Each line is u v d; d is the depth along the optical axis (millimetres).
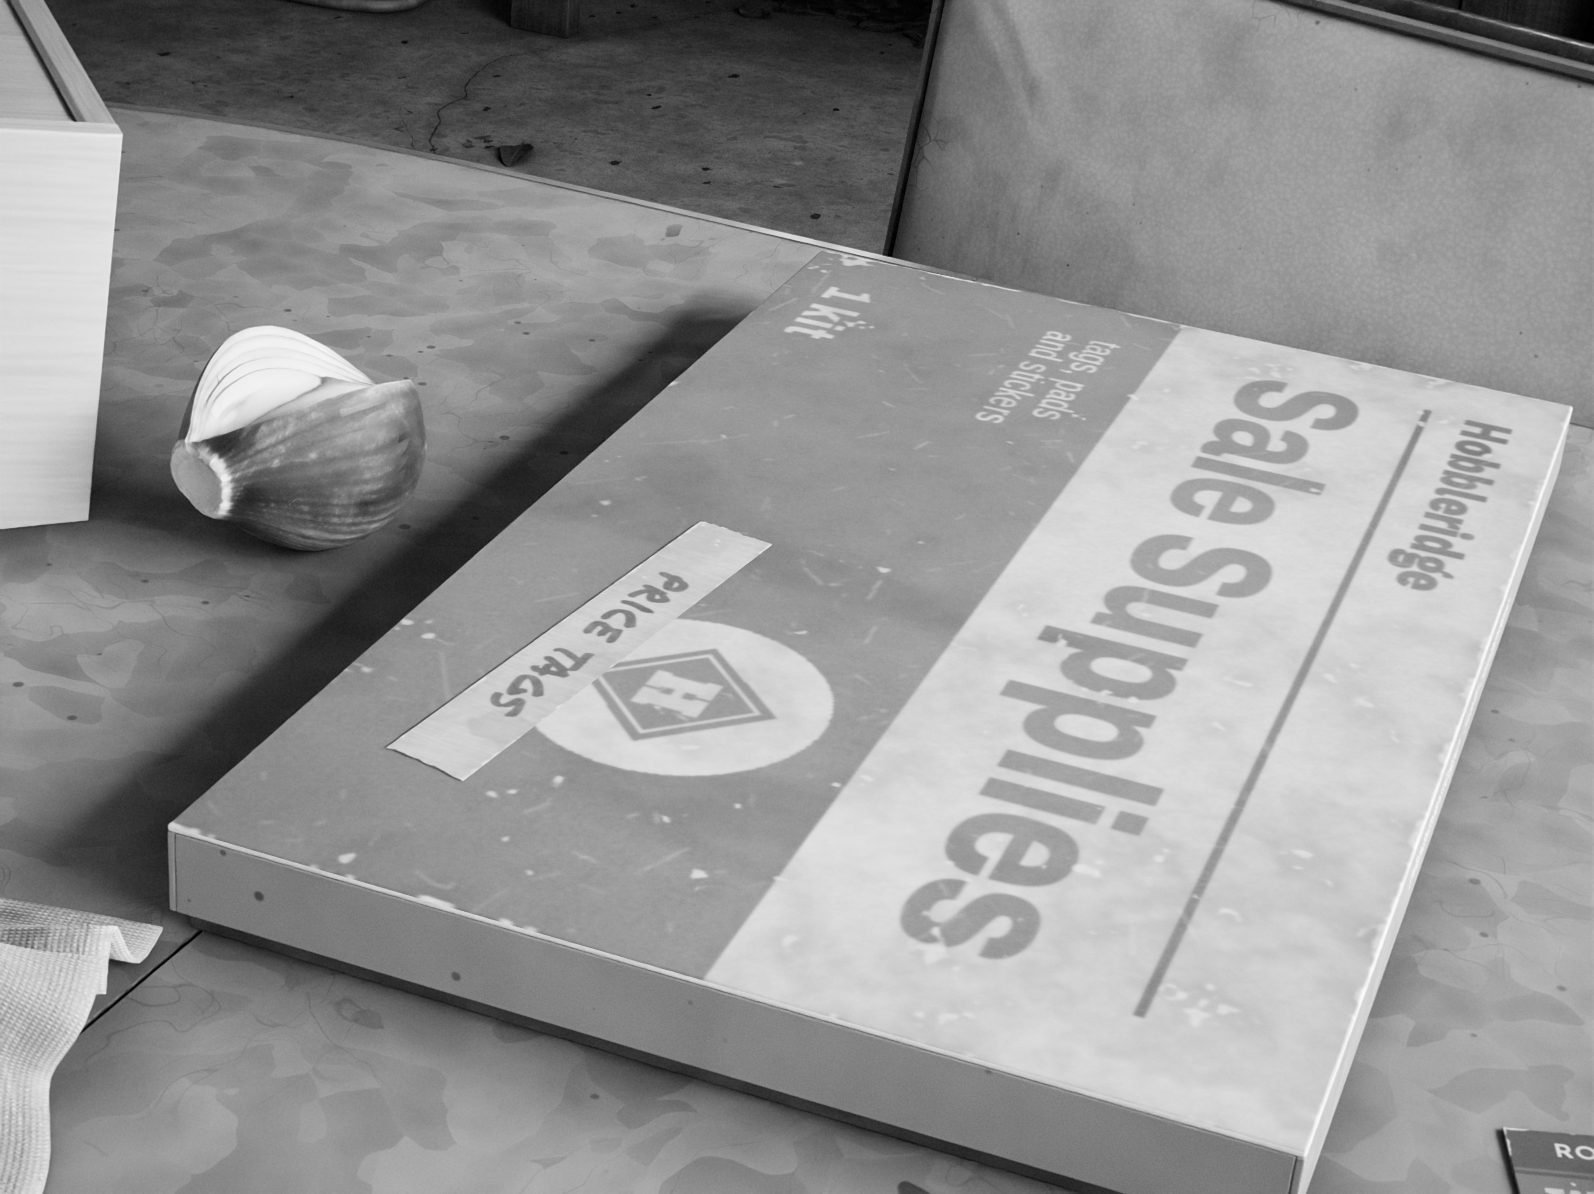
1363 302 1119
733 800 694
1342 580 828
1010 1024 621
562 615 772
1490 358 1092
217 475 812
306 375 857
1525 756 805
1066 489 869
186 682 784
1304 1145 591
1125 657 775
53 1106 618
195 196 1122
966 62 1210
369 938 657
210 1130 615
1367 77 1109
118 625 810
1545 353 1080
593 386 986
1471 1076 667
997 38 1197
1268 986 641
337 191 1139
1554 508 957
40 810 722
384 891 650
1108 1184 610
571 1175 611
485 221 1121
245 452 813
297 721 712
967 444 893
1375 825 707
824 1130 631
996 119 1203
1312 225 1127
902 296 1001
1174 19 1153
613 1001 639
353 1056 642
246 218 1104
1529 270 1079
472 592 780
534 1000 647
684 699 737
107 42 3780
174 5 3951
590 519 825
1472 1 4105
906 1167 622
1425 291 1104
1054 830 694
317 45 3836
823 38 4045
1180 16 1152
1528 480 902
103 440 917
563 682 739
